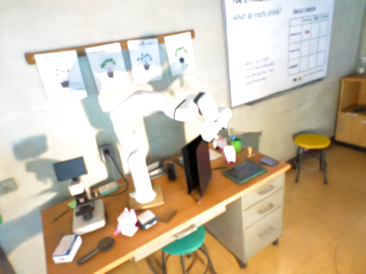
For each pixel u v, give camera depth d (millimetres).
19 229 1564
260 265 1815
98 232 1293
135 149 1410
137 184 1423
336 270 1704
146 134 1846
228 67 2048
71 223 1394
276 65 2351
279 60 2353
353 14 2788
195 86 1954
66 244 1176
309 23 2428
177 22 1726
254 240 1713
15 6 1255
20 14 1273
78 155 1626
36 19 1311
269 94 2414
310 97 2813
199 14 1797
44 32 1344
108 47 1522
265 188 1607
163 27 1683
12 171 1452
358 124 2954
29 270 1672
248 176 1548
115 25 1521
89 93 1553
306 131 2966
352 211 2175
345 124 3080
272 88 2412
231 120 2263
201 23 1826
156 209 1400
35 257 1668
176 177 1688
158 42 1682
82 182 1283
